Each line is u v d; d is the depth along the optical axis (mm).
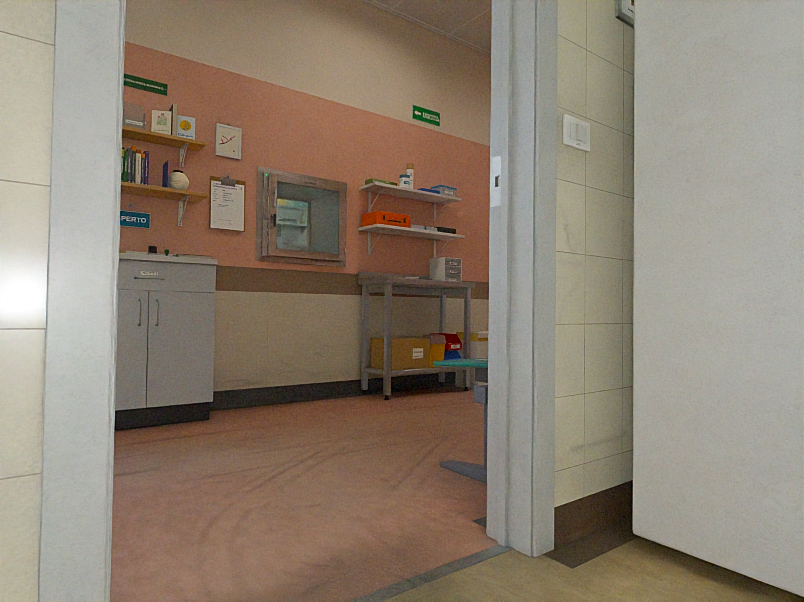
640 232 1387
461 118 4575
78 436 734
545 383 1363
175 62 3142
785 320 1122
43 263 721
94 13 751
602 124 1557
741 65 1202
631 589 1186
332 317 3774
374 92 4019
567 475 1436
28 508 708
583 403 1485
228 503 1673
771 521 1133
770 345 1143
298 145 3627
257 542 1398
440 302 4345
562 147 1437
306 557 1317
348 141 3873
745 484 1175
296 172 3616
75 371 732
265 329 3466
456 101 4541
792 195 1117
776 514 1126
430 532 1475
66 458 725
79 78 739
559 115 1431
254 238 3429
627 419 1624
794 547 1099
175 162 3137
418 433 2659
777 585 1122
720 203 1231
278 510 1621
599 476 1529
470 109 4643
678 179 1310
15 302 702
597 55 1545
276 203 3423
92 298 746
